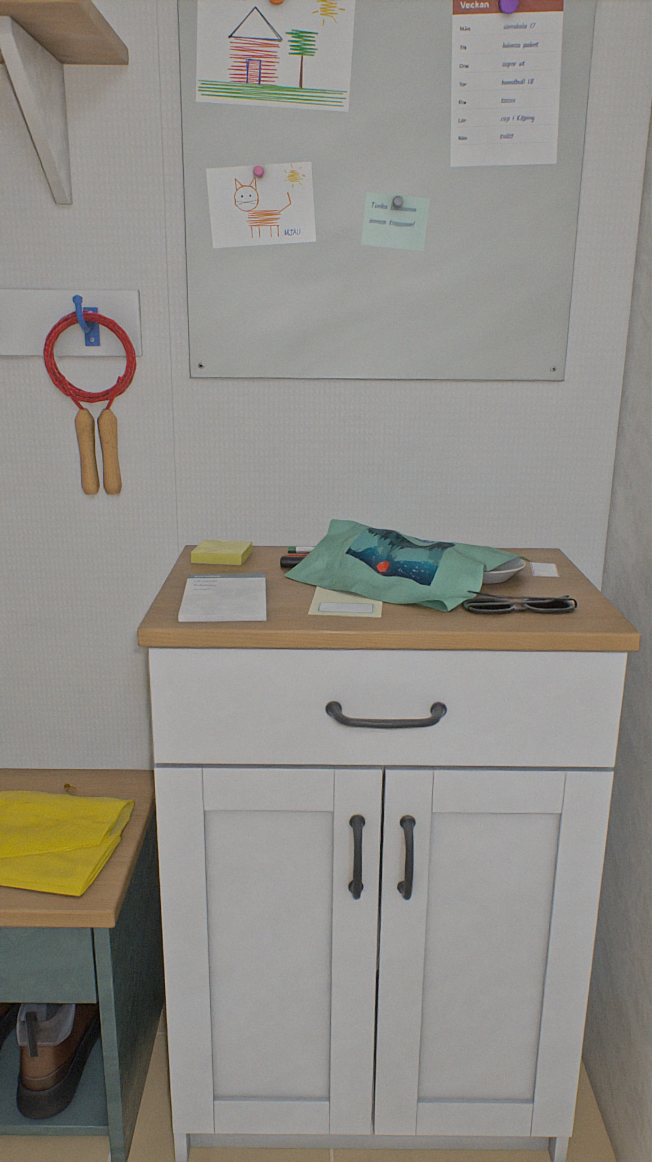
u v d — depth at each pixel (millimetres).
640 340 1280
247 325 1323
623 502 1346
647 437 1249
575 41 1214
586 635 1060
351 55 1219
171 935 1196
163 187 1282
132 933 1364
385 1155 1357
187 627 1065
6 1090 1376
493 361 1337
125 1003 1319
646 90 1244
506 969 1220
